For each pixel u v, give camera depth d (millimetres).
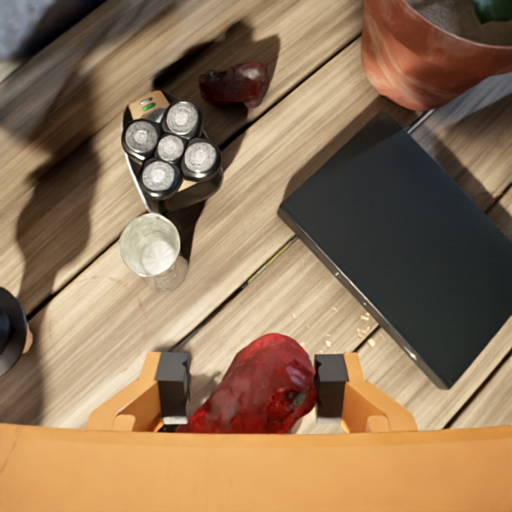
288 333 464
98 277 466
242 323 464
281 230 484
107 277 466
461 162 509
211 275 472
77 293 462
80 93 423
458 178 505
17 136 401
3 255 464
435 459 120
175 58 495
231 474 117
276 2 537
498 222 498
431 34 359
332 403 165
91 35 376
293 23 533
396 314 445
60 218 475
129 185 485
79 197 480
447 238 462
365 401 154
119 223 477
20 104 374
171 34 456
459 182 504
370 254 455
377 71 484
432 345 441
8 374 442
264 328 464
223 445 125
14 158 420
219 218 484
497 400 461
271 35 528
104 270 468
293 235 486
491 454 120
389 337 469
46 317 455
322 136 507
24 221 472
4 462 116
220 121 504
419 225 464
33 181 471
